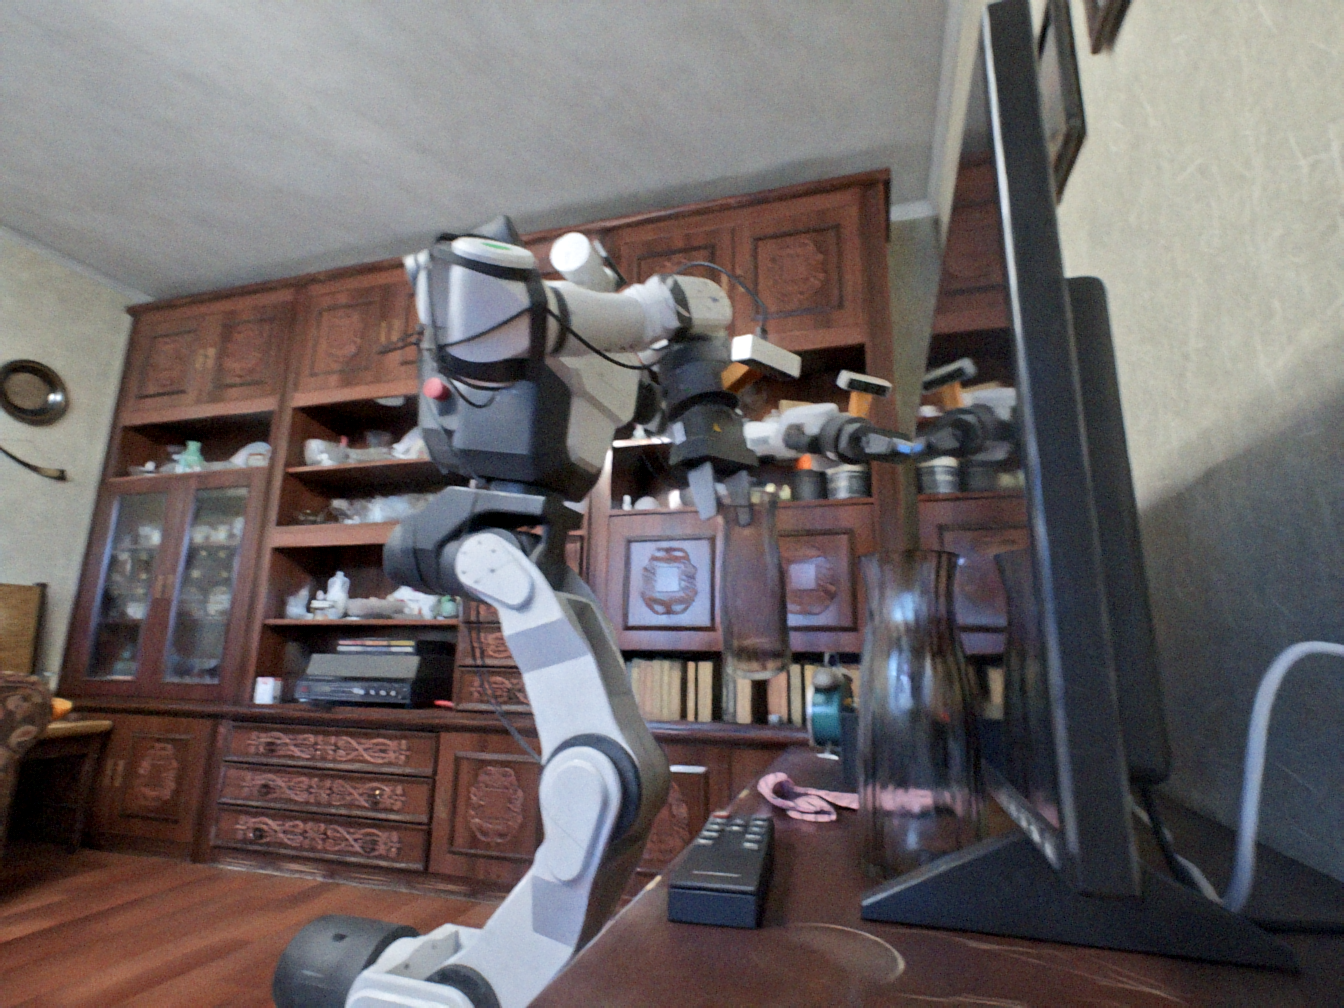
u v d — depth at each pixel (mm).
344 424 3091
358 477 2833
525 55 1972
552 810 838
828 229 2278
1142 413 752
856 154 2338
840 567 2030
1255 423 535
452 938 1022
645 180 2482
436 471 2720
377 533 2549
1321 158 444
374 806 2209
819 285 2239
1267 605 530
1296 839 508
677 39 1913
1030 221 316
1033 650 301
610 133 2261
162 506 3256
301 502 2836
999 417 352
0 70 2051
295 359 2879
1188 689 673
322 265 3062
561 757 859
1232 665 587
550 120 2210
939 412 635
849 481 2094
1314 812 485
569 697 913
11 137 2321
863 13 1827
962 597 535
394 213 2691
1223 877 431
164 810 2480
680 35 1900
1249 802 342
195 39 1937
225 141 2324
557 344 675
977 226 388
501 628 2303
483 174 2464
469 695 2290
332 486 2995
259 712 2414
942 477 637
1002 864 338
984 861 340
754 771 1912
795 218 2324
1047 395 298
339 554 3020
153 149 2366
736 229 2382
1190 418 641
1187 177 624
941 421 622
